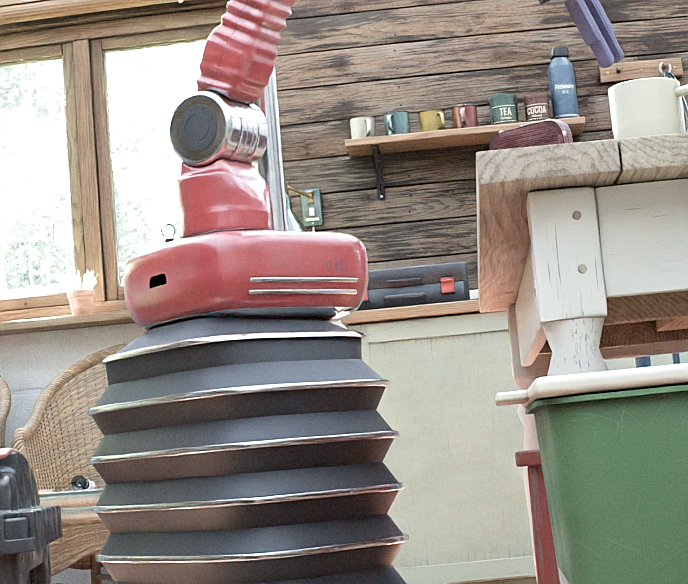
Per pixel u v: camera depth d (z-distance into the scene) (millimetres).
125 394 2578
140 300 2605
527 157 1591
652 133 1744
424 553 4594
